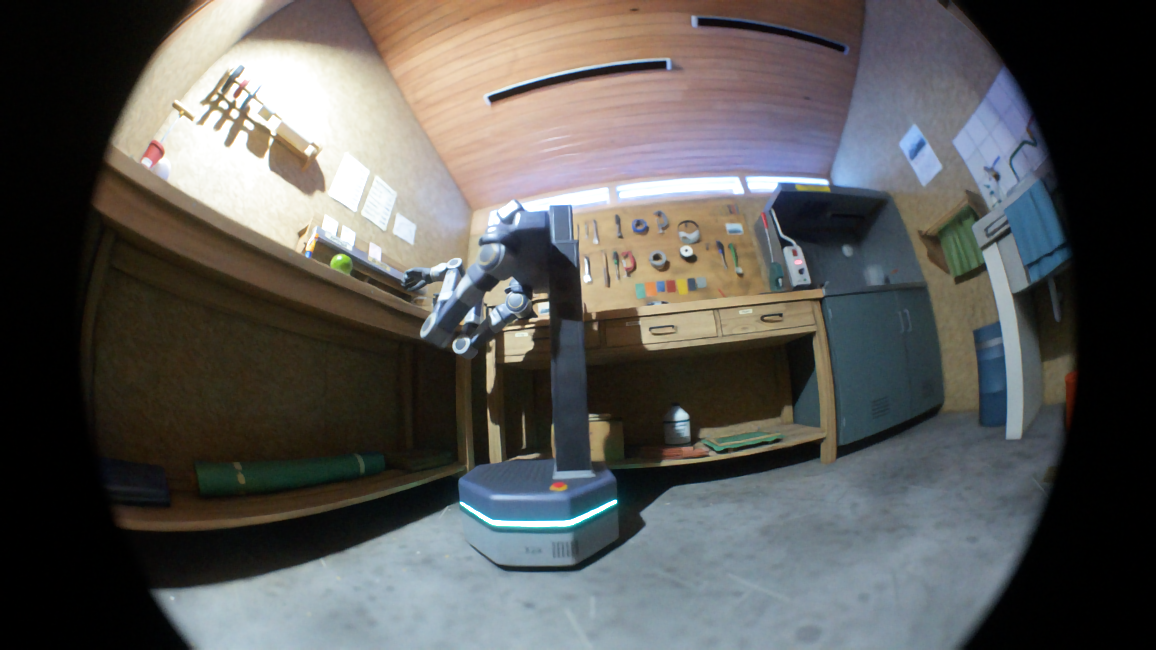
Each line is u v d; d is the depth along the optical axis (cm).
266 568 24.3
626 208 215.4
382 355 139.2
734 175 203.7
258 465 41.8
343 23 67.6
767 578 40.7
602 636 34.3
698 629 31.6
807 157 174.3
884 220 126.1
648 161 206.8
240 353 57.5
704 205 202.0
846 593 22.7
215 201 40.4
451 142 186.4
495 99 155.1
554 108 168.7
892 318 99.9
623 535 81.5
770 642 21.2
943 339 80.1
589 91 156.9
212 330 45.1
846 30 62.9
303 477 55.7
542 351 141.9
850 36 65.2
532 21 110.2
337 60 78.4
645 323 133.9
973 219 39.4
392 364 146.2
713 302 127.6
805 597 28.6
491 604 44.2
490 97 152.7
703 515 87.0
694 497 107.0
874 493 53.1
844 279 164.3
